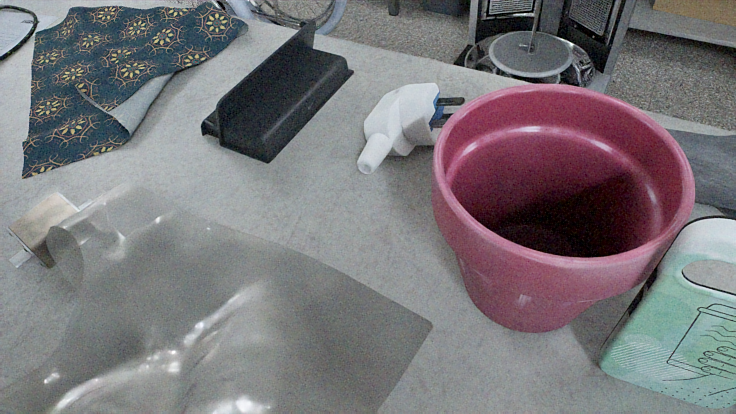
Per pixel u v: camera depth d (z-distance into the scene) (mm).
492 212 368
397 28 2092
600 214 329
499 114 322
